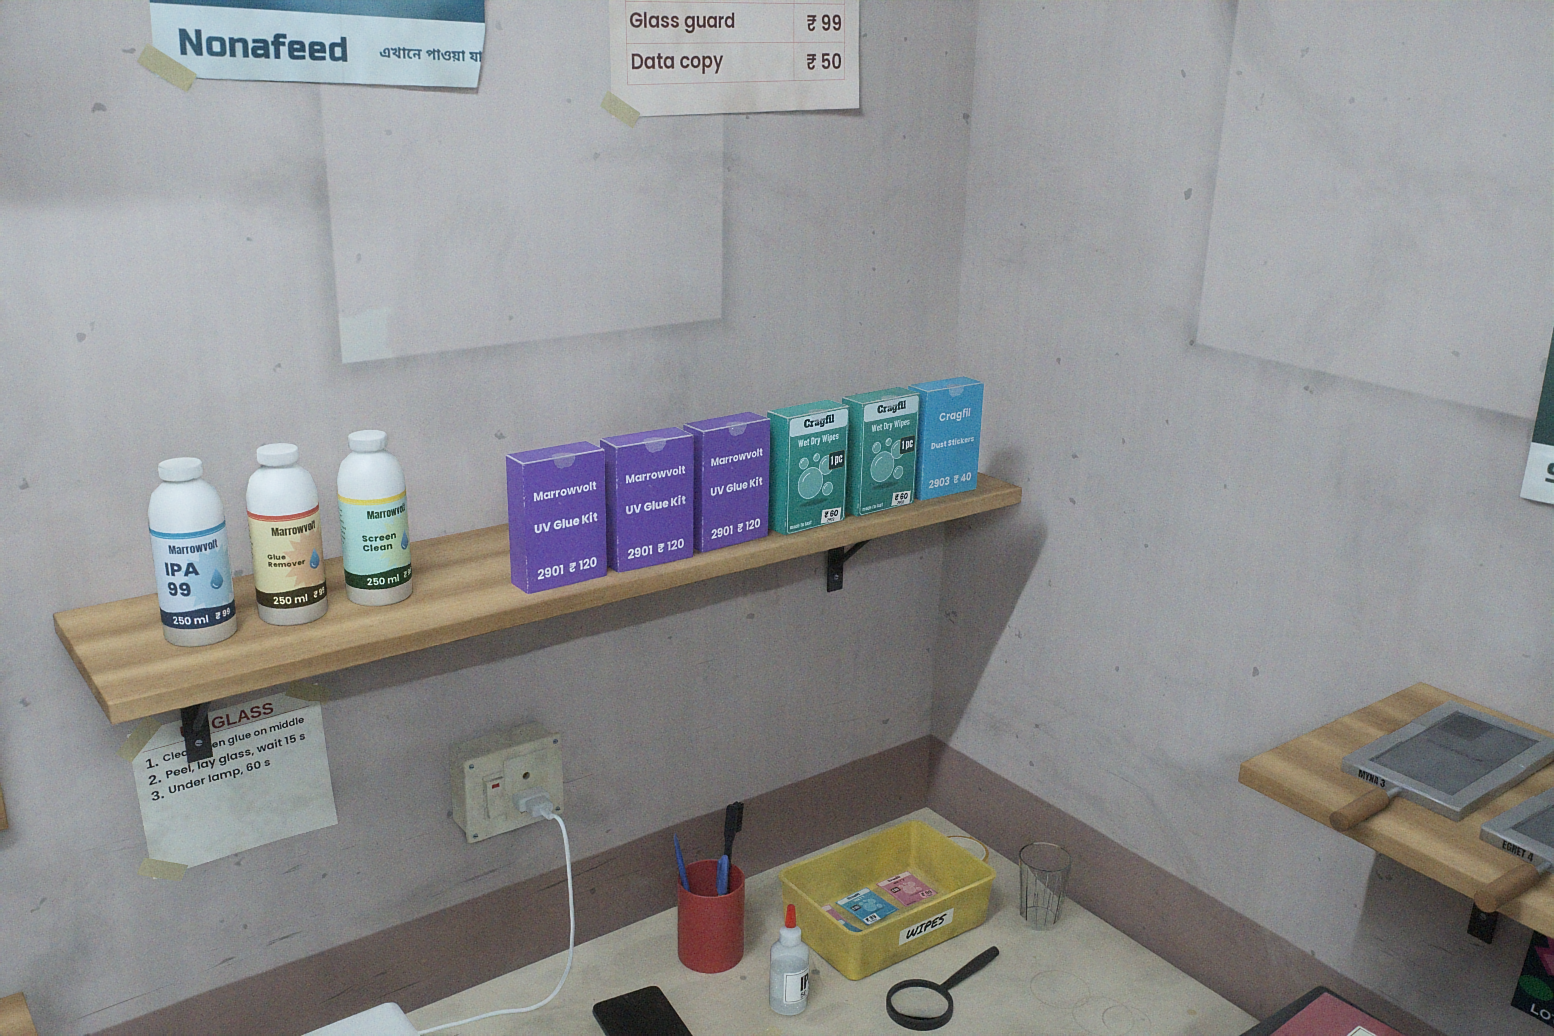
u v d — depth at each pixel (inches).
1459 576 48.88
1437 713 47.22
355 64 46.67
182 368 46.21
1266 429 54.11
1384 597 51.36
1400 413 49.54
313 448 49.65
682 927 61.14
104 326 44.42
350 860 55.29
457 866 58.44
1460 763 44.07
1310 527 53.33
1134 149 56.71
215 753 50.63
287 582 44.77
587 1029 57.70
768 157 57.69
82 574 46.16
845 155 60.02
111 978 50.73
